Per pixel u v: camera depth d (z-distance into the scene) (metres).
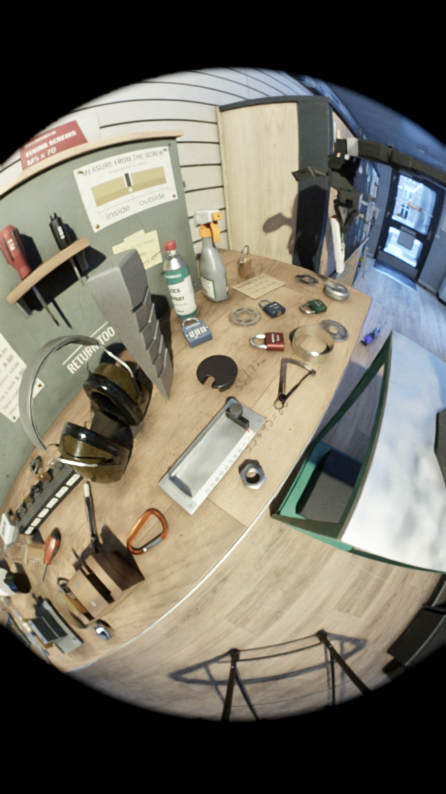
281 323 0.415
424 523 0.173
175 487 0.232
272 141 0.263
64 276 0.216
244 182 0.448
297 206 0.445
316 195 0.370
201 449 0.279
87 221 0.186
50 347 0.141
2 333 0.160
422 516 0.180
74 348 0.305
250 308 0.440
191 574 0.194
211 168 0.395
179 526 0.231
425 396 0.284
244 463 0.274
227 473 0.268
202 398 0.331
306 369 0.347
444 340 1.571
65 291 0.233
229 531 0.226
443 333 1.639
